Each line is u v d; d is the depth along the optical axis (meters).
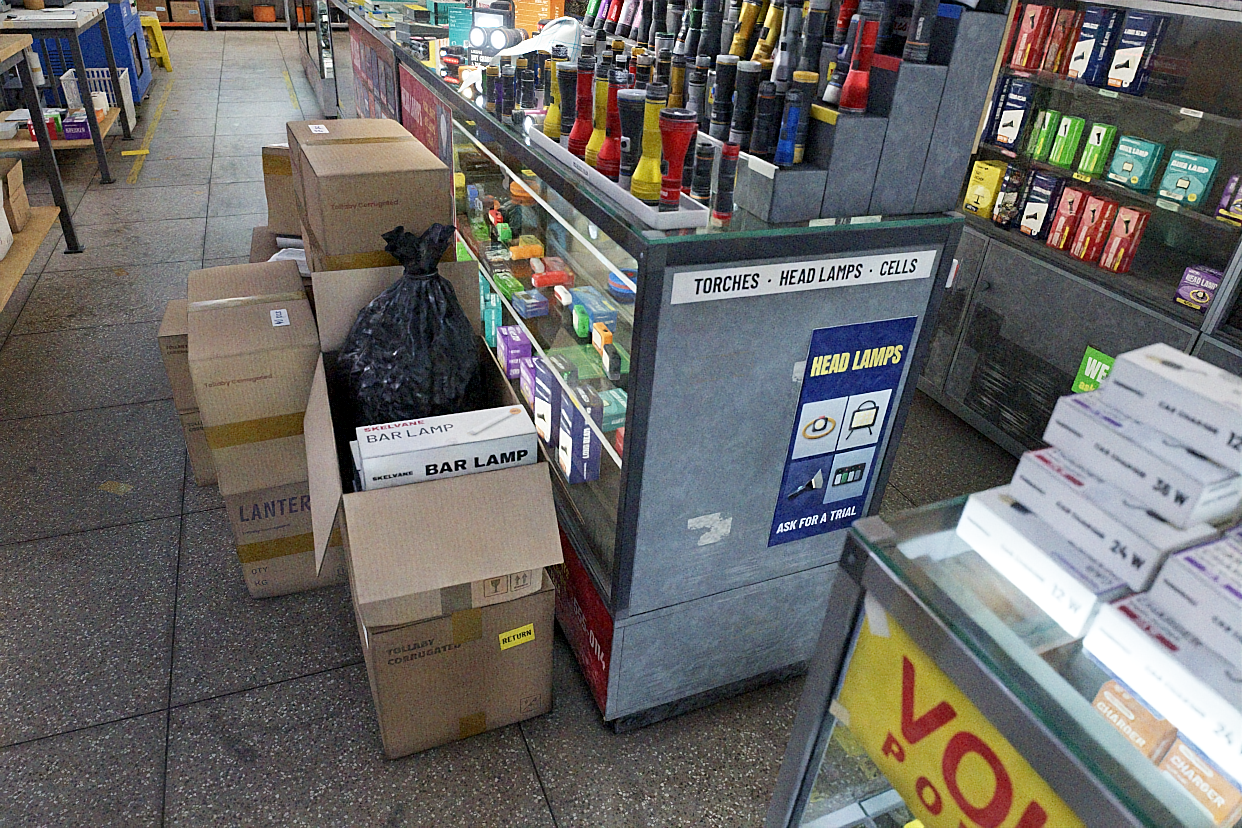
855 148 1.005
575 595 1.439
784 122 0.968
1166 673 0.431
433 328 1.309
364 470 1.082
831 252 1.047
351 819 1.272
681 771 1.390
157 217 3.703
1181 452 0.481
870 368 1.190
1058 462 0.527
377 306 1.319
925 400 2.630
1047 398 2.154
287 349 1.402
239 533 1.568
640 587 1.242
